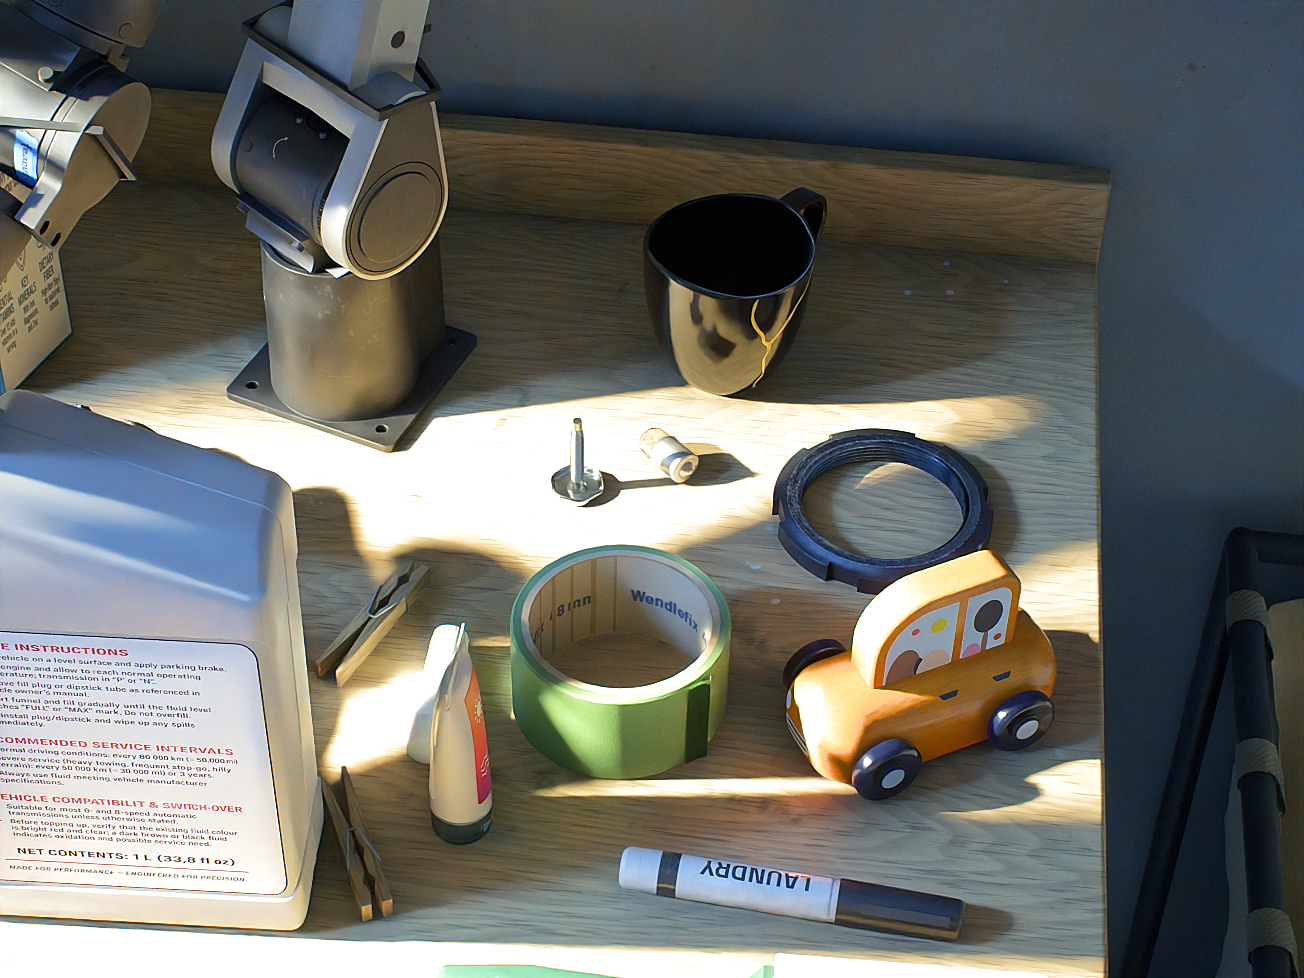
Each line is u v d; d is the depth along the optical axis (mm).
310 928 1021
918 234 1330
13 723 939
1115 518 1491
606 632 1137
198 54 1343
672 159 1316
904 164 1306
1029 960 1016
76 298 1296
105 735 940
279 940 1016
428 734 1073
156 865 991
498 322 1289
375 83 1118
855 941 1021
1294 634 1461
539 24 1307
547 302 1301
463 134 1320
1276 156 1310
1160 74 1285
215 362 1263
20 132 993
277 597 904
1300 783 1534
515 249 1331
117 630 901
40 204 996
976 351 1280
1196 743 1549
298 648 964
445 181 1160
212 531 882
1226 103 1292
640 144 1314
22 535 871
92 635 905
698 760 1087
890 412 1246
